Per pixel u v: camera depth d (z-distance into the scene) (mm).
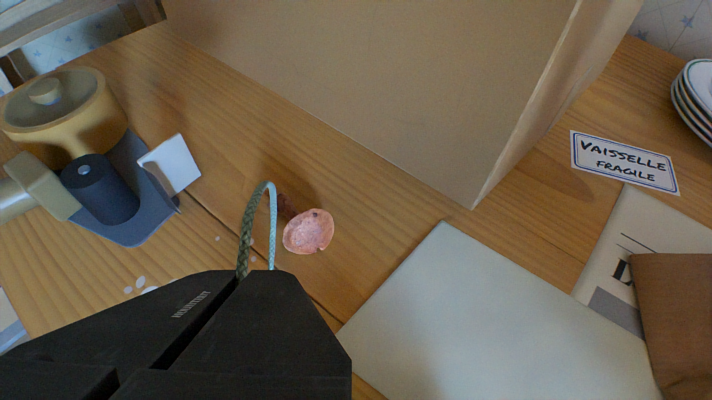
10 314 815
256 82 380
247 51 351
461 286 252
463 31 195
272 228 234
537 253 273
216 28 359
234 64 385
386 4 214
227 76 384
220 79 381
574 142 349
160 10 1019
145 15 843
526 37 174
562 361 224
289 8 271
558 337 233
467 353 225
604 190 315
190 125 337
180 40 426
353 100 296
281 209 267
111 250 256
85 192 227
